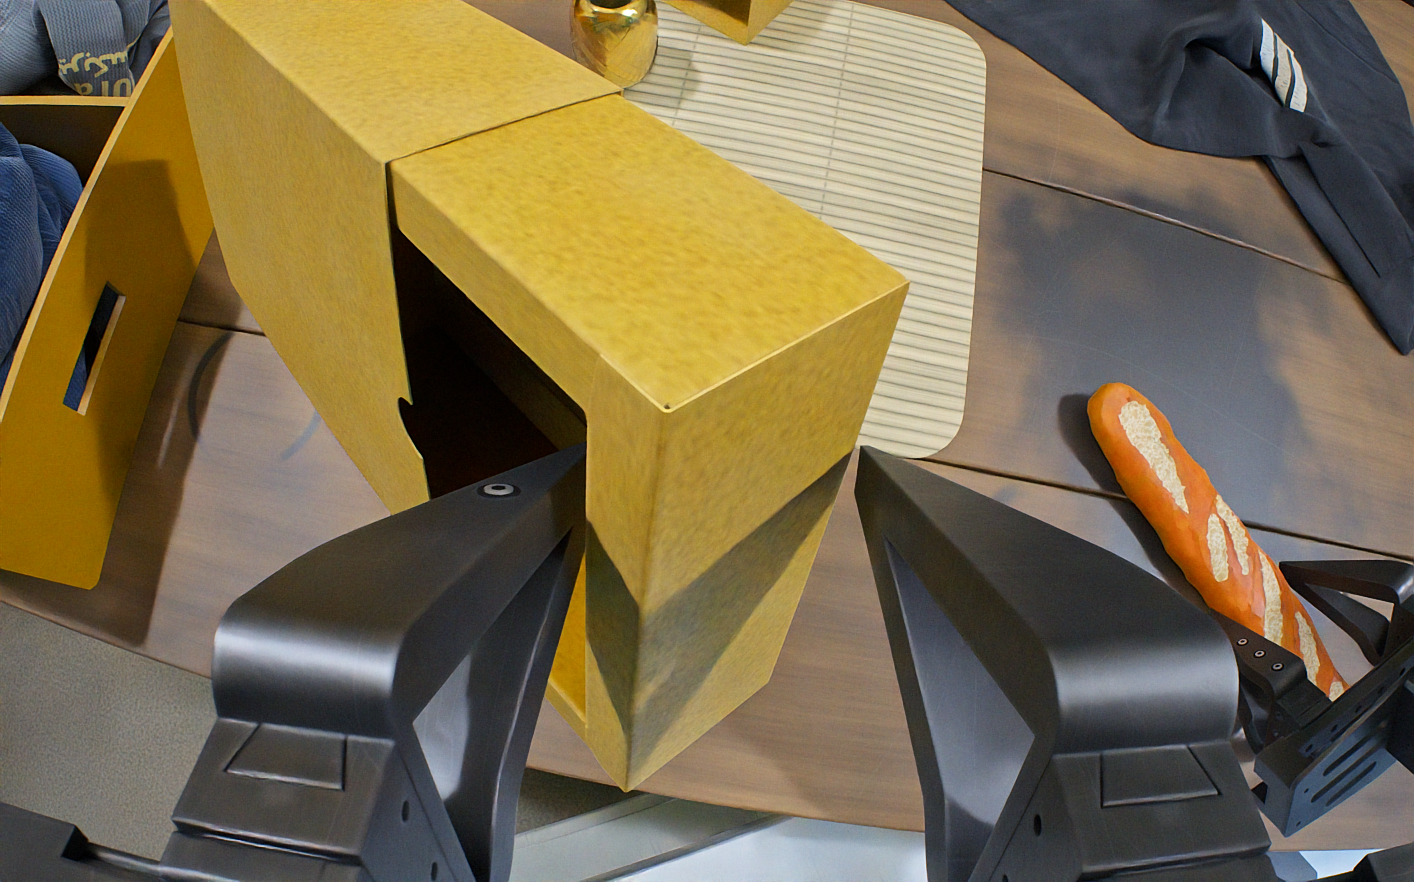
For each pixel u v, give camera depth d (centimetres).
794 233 12.2
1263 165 46.7
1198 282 43.8
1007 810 8.1
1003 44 47.0
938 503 11.3
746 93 44.1
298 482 37.4
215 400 38.0
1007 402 40.9
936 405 40.3
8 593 34.5
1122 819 6.6
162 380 38.0
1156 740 7.2
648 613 12.6
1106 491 40.2
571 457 13.2
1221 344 42.9
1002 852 8.2
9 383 27.4
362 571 8.4
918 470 12.8
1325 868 53.3
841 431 13.5
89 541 34.2
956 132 44.6
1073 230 43.9
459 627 8.6
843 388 12.5
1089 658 7.2
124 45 33.7
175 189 36.0
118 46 33.4
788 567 15.9
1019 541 9.9
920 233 42.6
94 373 33.1
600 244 11.4
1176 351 42.5
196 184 37.7
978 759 10.5
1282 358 43.1
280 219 18.0
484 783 10.1
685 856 51.5
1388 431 42.6
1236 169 46.3
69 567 32.7
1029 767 7.6
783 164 43.1
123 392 35.4
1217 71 46.1
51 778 100.9
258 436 37.7
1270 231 45.4
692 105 43.7
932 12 47.2
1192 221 44.9
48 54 32.7
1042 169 44.8
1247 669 32.3
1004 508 11.0
